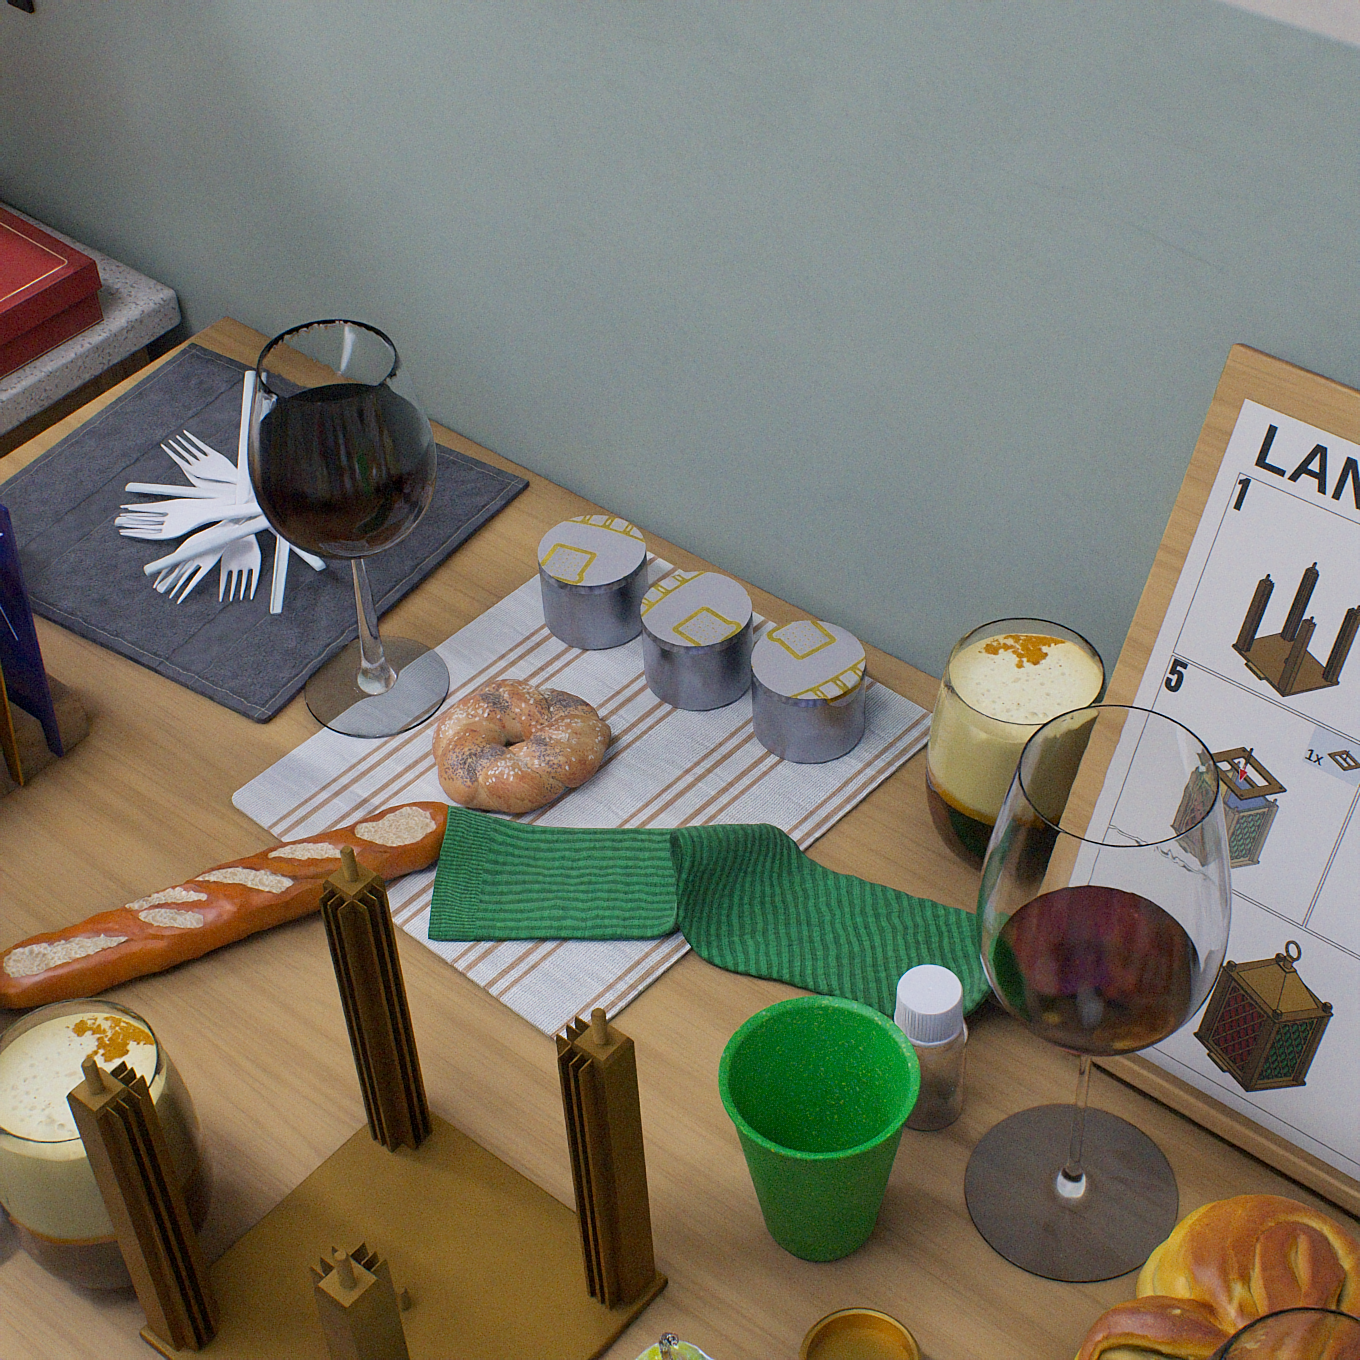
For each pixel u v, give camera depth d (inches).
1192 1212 41.36
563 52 49.53
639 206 50.70
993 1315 41.40
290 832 50.11
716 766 50.93
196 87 59.07
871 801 50.16
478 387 58.42
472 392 58.72
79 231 66.92
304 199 58.75
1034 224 43.81
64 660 54.37
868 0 43.38
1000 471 48.06
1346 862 41.52
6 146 66.92
